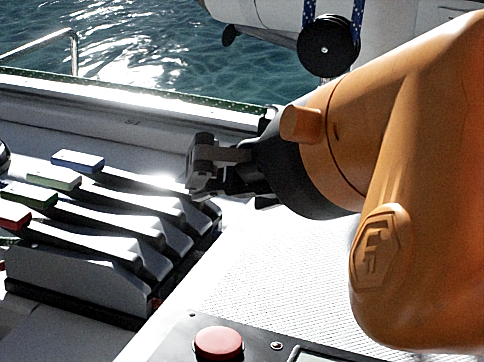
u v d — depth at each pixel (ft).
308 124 1.219
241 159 1.482
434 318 0.878
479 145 0.912
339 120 1.179
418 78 0.997
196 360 1.739
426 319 0.881
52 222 2.268
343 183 1.232
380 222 0.949
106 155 3.167
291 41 8.332
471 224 0.876
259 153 1.433
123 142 3.277
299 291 2.038
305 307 1.971
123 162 3.109
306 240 2.290
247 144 1.471
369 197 1.024
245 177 1.509
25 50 6.239
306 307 1.971
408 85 1.013
